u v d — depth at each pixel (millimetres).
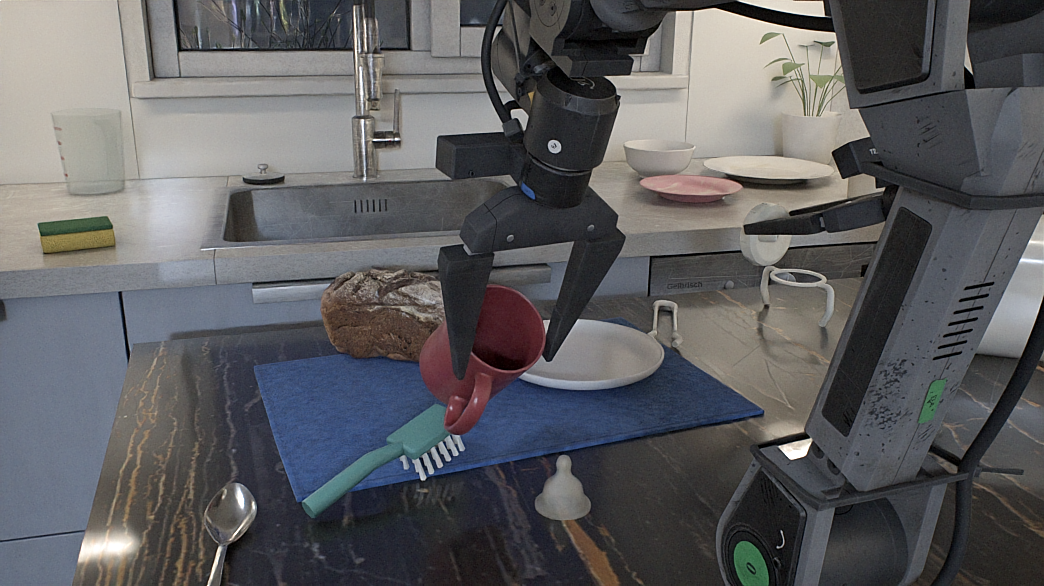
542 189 643
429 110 1917
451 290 671
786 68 1919
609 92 614
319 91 1824
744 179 1827
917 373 368
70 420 1307
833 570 423
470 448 882
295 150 1871
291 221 1765
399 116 1904
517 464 861
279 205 1751
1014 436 926
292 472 834
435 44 1927
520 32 639
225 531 744
